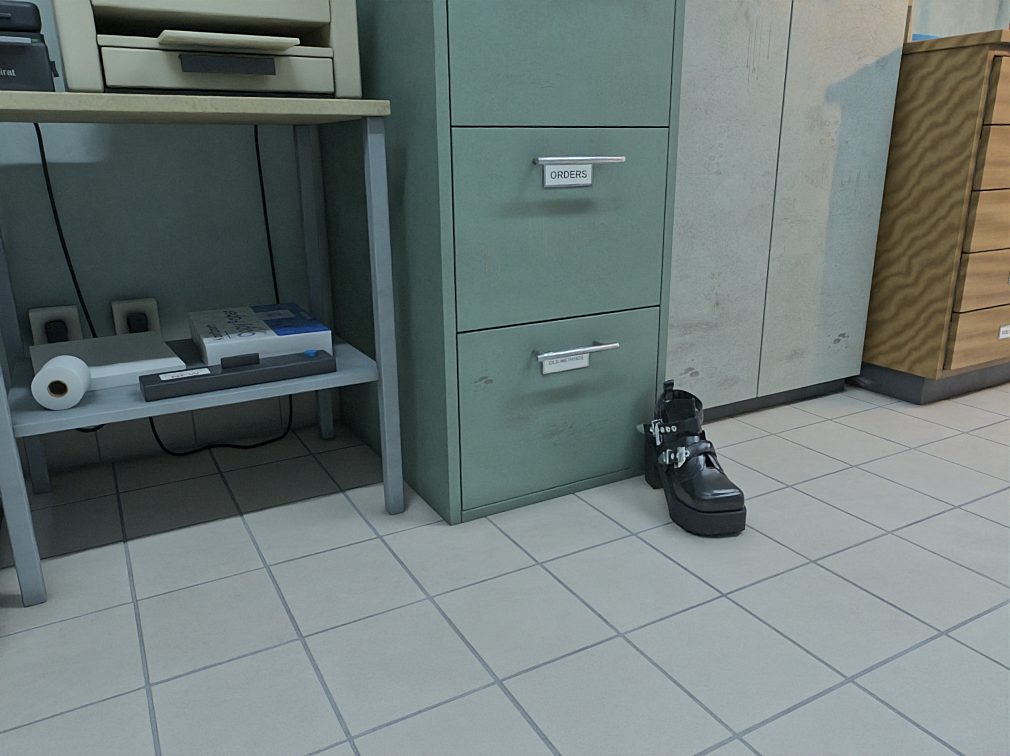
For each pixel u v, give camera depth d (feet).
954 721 2.824
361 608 3.544
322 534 4.232
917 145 5.846
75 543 4.172
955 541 4.089
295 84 3.864
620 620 3.432
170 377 3.832
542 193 4.071
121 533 4.274
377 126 3.850
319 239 5.618
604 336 4.511
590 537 4.162
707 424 5.829
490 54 3.741
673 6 4.191
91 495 4.751
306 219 5.168
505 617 3.463
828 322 6.105
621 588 3.680
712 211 5.226
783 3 5.088
